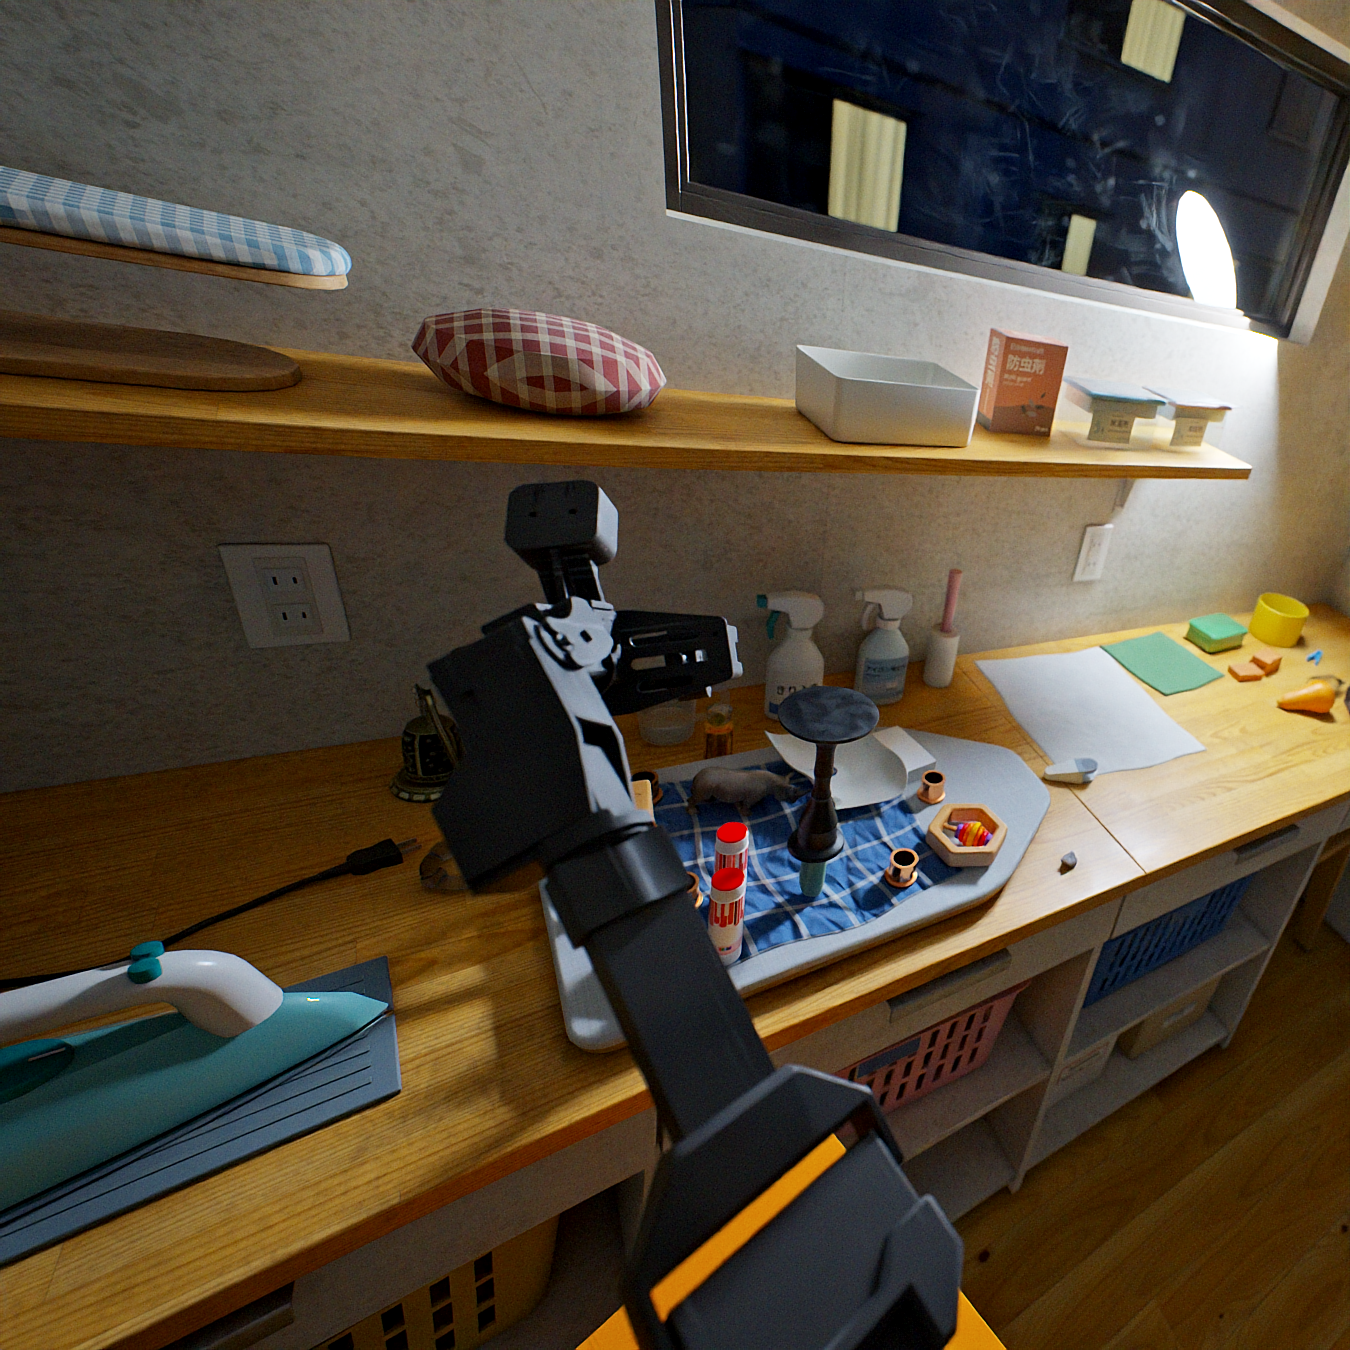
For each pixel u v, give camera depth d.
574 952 0.785
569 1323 0.970
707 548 1.120
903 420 1.010
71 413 0.614
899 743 1.138
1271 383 1.657
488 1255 1.002
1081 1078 1.622
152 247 0.643
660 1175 0.336
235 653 0.894
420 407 0.760
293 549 0.870
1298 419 1.771
